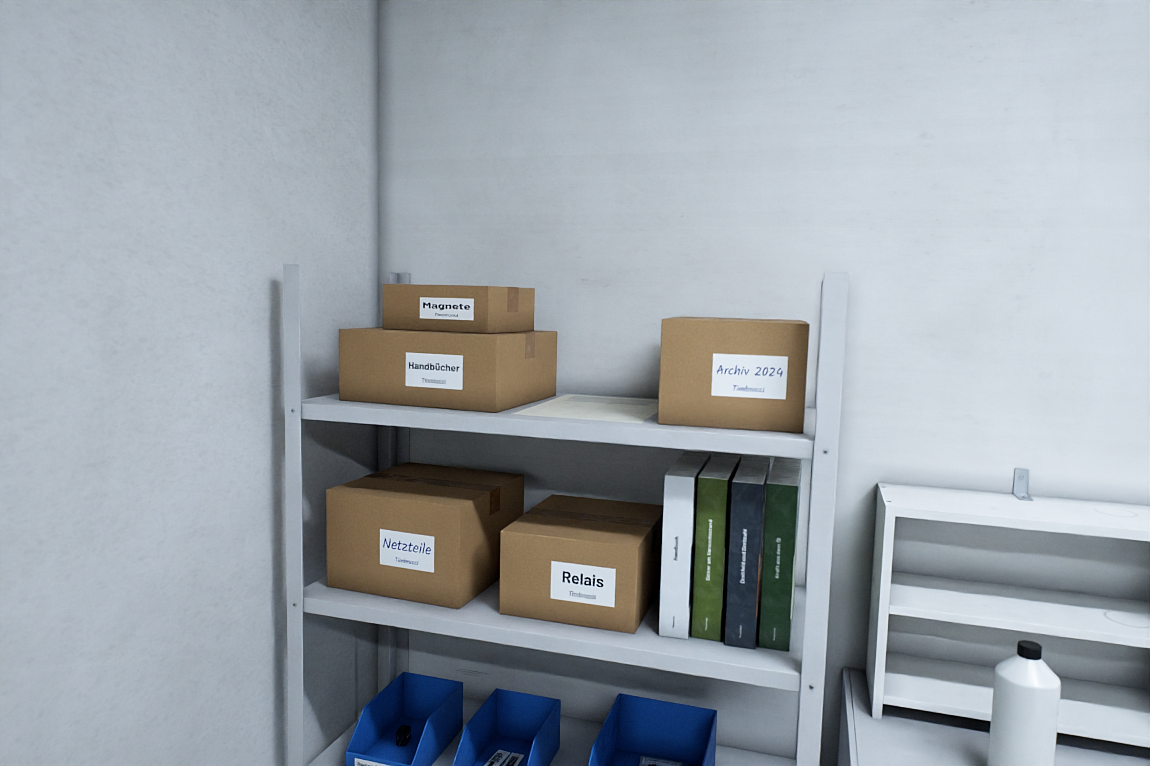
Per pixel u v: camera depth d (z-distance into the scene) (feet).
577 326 5.765
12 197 3.380
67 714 3.772
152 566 4.210
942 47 4.914
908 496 4.882
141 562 4.139
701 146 5.392
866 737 4.543
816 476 4.030
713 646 4.471
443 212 5.992
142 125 3.996
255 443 4.935
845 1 5.050
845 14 5.057
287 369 4.899
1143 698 4.786
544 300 5.820
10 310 3.397
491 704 5.636
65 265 3.631
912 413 5.155
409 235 6.092
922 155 5.001
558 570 4.703
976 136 4.904
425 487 5.280
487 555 5.238
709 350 4.321
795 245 5.272
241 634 4.910
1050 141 4.791
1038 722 3.915
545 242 5.778
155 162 4.085
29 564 3.544
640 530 4.873
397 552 5.012
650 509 5.370
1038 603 4.765
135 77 3.942
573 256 5.726
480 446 6.078
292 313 4.852
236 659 4.880
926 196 5.015
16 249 3.408
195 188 4.353
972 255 4.969
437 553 4.913
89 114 3.708
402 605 4.945
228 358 4.668
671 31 5.381
